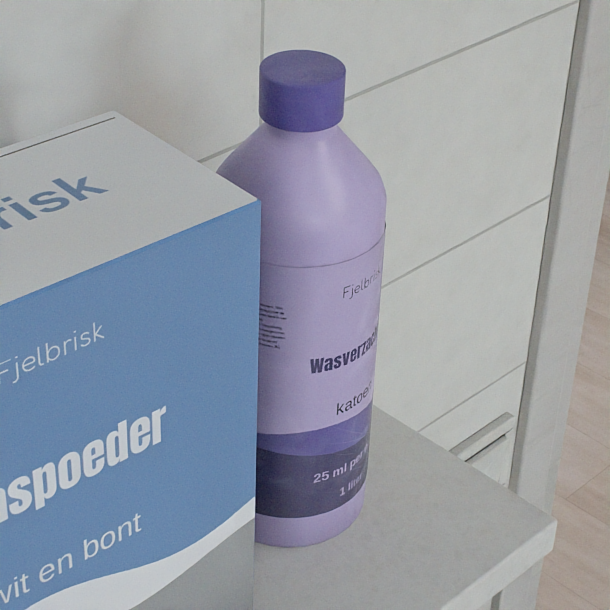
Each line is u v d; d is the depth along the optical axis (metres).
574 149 1.059
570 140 1.052
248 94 0.787
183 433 0.601
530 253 1.085
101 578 0.606
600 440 2.987
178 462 0.607
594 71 1.032
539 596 2.615
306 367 0.674
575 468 2.911
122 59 0.711
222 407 0.611
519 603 1.339
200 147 0.778
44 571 0.580
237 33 0.761
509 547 0.746
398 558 0.737
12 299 0.508
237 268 0.578
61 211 0.558
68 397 0.546
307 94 0.621
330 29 0.813
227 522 0.649
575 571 2.670
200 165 0.592
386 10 0.842
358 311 0.670
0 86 0.664
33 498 0.557
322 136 0.639
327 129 0.639
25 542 0.565
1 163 0.588
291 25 0.789
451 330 1.049
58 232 0.545
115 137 0.609
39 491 0.558
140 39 0.714
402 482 0.785
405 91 0.888
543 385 1.185
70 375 0.541
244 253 0.577
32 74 0.675
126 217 0.556
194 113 0.763
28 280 0.518
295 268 0.643
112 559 0.606
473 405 1.121
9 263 0.527
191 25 0.735
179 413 0.593
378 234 0.660
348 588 0.718
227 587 0.672
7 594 0.571
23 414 0.534
